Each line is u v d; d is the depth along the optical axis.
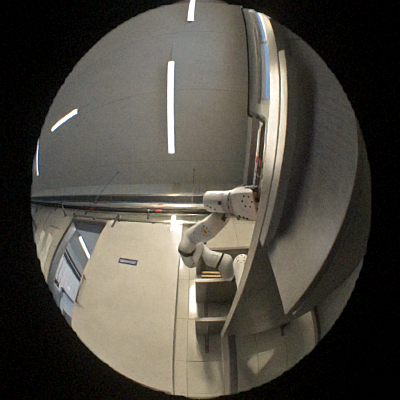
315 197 0.173
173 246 1.780
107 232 1.872
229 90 2.341
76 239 3.367
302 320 0.811
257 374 0.603
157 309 1.156
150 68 2.095
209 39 1.855
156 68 2.108
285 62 0.144
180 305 1.263
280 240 0.279
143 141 2.723
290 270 0.227
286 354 0.693
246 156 2.813
